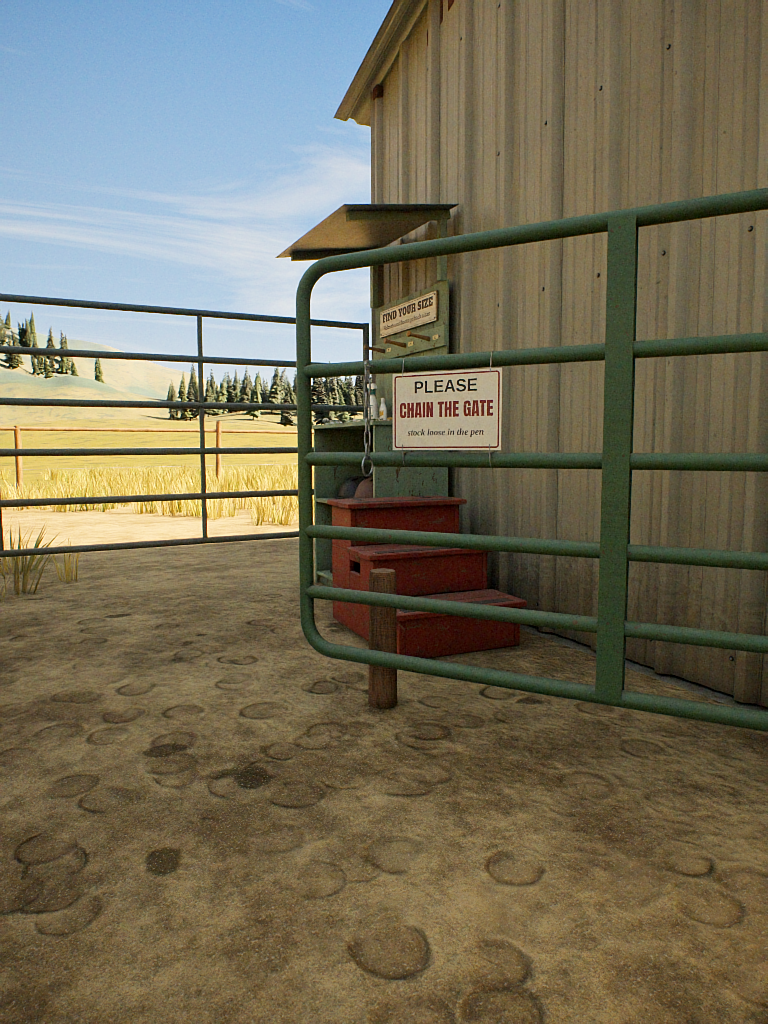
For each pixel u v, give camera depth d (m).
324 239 3.525
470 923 1.111
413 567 2.745
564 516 2.736
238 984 0.982
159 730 1.888
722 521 2.103
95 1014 0.925
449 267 3.392
